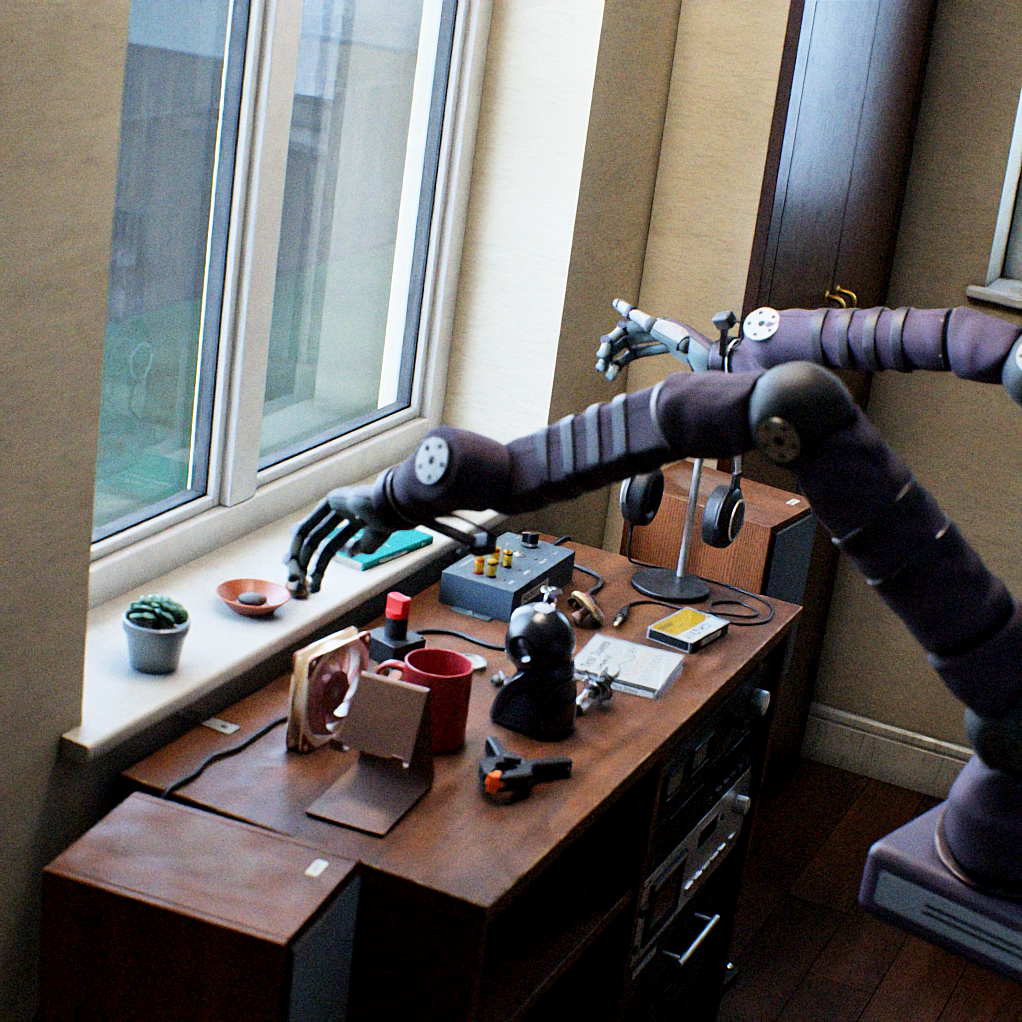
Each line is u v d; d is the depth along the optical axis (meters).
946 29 3.989
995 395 4.136
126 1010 1.904
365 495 2.055
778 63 3.219
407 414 3.175
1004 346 2.304
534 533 2.906
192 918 1.847
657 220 3.375
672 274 3.388
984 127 4.007
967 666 1.795
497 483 1.990
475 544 2.068
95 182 1.939
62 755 2.135
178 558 2.616
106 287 2.003
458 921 2.065
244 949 1.839
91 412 2.035
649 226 3.385
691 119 3.305
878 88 3.715
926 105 4.046
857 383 4.129
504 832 2.187
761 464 3.605
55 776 2.139
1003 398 4.130
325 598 2.590
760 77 3.237
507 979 2.313
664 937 2.796
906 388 4.215
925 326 2.365
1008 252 4.209
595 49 2.996
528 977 2.323
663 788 2.592
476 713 2.466
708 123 3.295
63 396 1.983
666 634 2.748
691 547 3.206
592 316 3.250
